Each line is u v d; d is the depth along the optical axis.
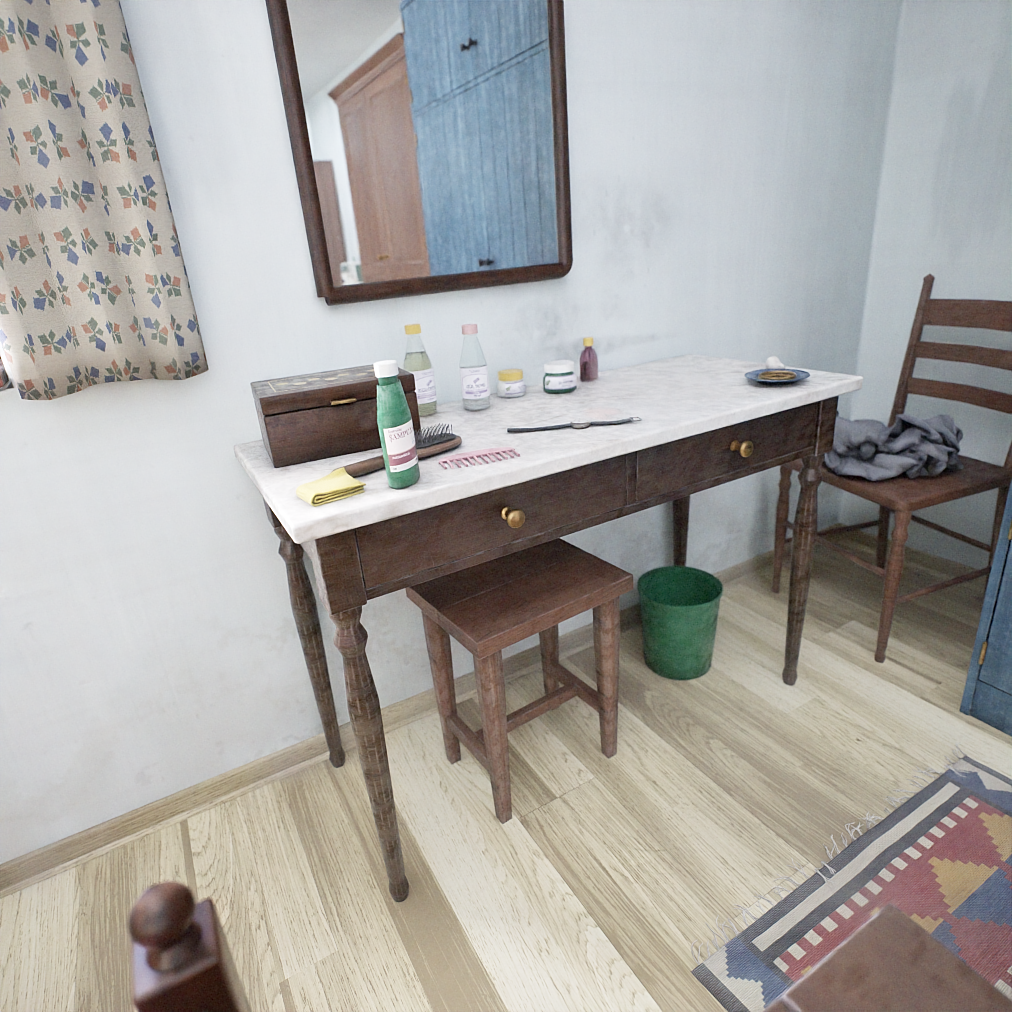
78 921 1.162
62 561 1.128
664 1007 0.958
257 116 1.083
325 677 1.373
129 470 1.140
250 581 1.304
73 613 1.160
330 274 1.182
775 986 0.968
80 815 1.269
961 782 1.282
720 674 1.659
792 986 0.497
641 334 1.619
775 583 1.987
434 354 1.361
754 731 1.464
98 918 1.164
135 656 1.234
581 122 1.375
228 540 1.259
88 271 0.964
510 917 1.105
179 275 1.040
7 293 0.926
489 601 1.207
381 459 0.984
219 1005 0.483
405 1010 0.982
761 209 1.697
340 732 1.496
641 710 1.557
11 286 0.923
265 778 1.432
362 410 1.065
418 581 0.966
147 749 1.298
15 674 1.141
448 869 1.200
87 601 1.166
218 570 1.266
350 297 1.209
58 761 1.220
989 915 1.038
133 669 1.239
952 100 1.693
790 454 1.320
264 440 1.123
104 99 0.920
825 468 1.707
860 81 1.742
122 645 1.217
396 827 1.092
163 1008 0.459
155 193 0.989
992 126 1.633
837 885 1.106
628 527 1.790
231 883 1.208
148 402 1.124
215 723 1.354
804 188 1.752
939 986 0.488
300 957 1.070
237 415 1.202
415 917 1.118
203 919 0.499
